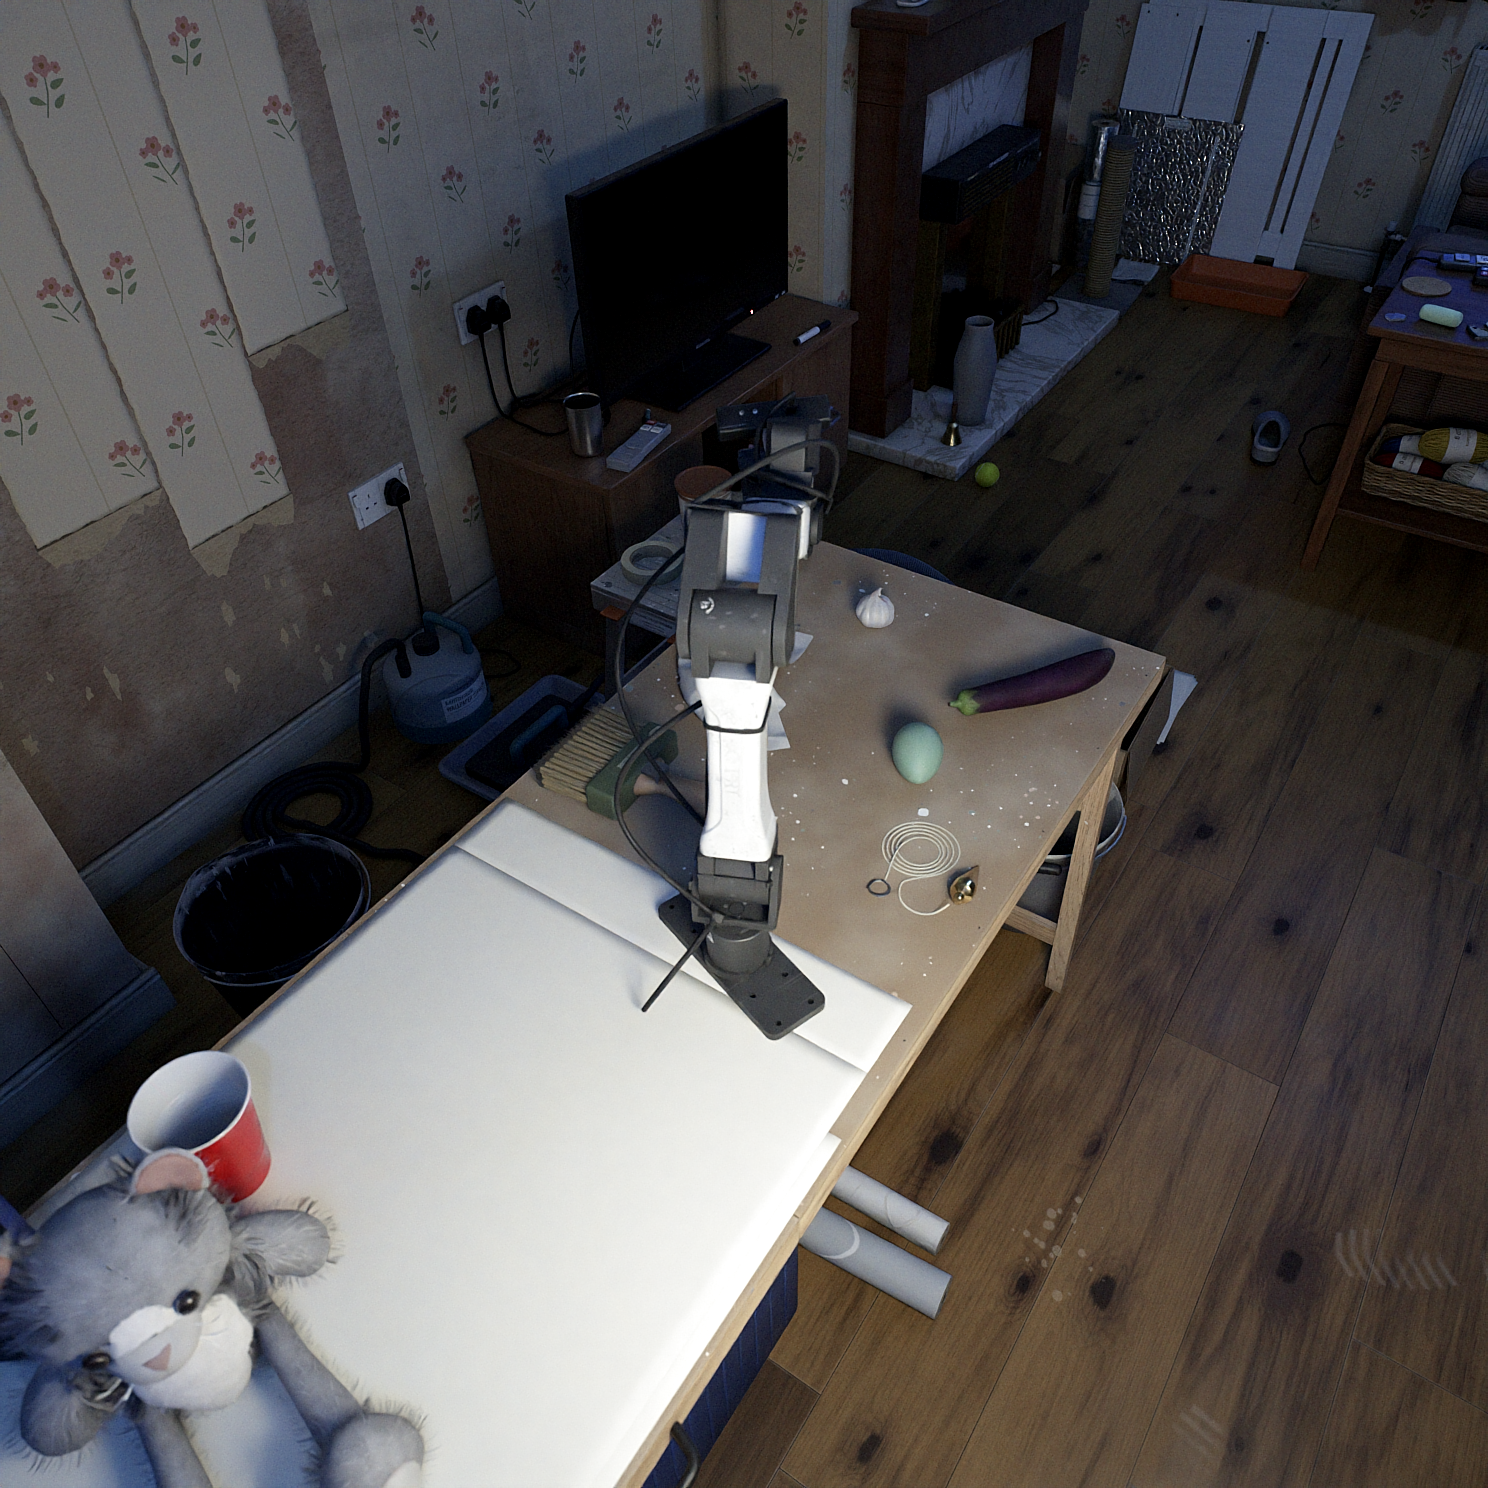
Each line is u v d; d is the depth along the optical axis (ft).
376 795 7.981
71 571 6.399
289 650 7.853
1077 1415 5.082
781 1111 3.492
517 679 8.845
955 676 4.941
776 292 9.408
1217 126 13.405
